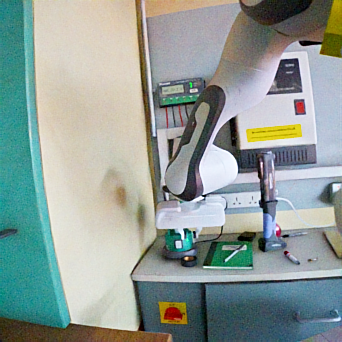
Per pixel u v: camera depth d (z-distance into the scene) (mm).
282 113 821
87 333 388
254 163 860
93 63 602
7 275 416
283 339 636
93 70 602
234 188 981
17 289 414
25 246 398
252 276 646
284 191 942
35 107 388
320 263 644
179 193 507
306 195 926
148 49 996
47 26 419
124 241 723
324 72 867
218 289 661
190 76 973
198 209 674
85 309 475
